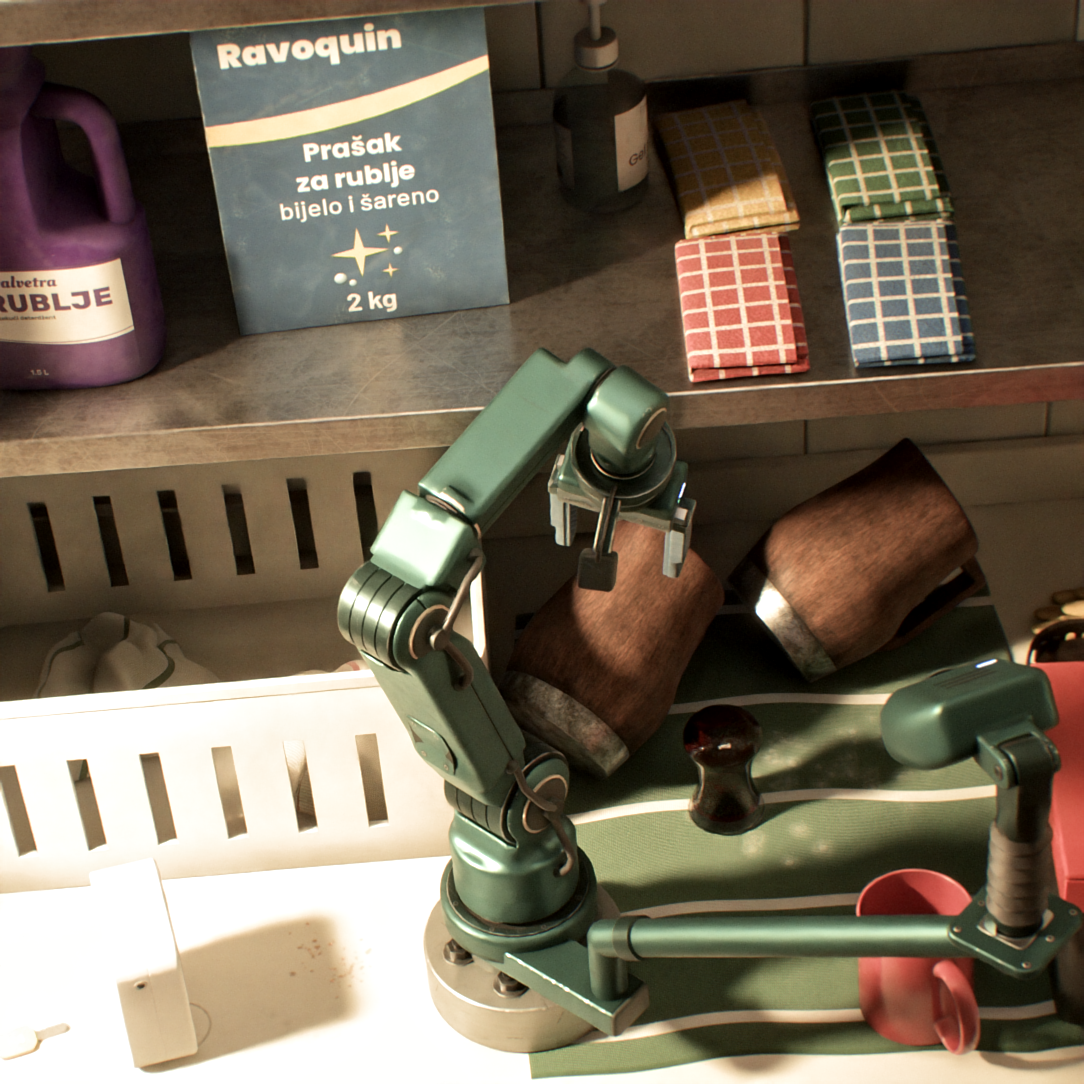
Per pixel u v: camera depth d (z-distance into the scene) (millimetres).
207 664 2378
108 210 1938
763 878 2137
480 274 2009
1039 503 2425
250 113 1913
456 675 1792
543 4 2140
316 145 1932
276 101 1908
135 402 1989
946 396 1924
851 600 2201
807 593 2205
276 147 1932
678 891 2137
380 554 1768
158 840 2181
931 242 1996
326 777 2131
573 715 2145
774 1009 2041
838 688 2282
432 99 1913
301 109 1913
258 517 2367
